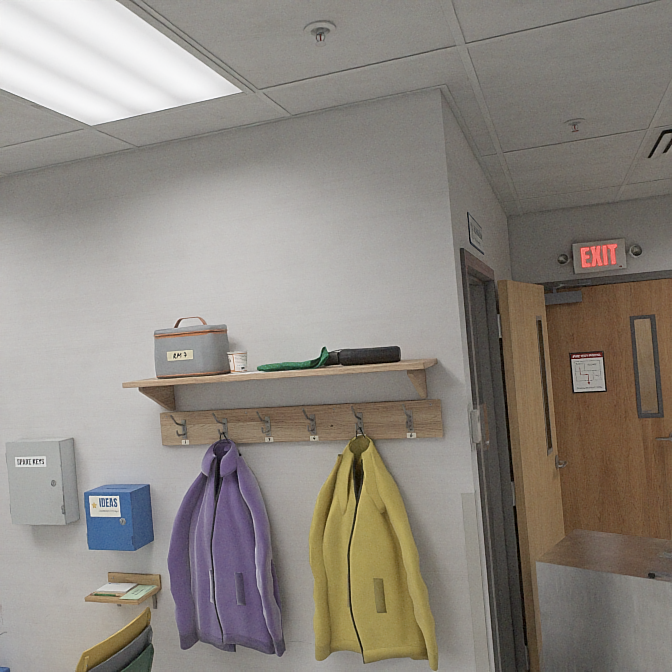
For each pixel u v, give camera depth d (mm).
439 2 1524
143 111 2040
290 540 2260
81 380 2530
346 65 1835
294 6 1487
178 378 2149
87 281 2510
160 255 2401
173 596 2249
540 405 3588
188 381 2124
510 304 3139
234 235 2301
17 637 2665
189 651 2402
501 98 2209
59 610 2592
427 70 1915
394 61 1825
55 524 2487
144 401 2439
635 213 4384
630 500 4425
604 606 2544
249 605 2193
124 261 2453
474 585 2056
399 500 2033
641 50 1900
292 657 2268
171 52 1653
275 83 1921
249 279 2287
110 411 2490
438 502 2089
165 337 2186
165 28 1521
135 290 2440
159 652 2445
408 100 2089
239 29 1573
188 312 2369
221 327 2207
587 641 2592
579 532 3026
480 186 3032
